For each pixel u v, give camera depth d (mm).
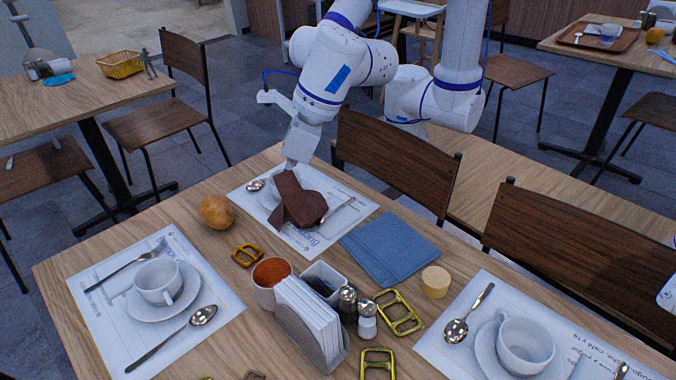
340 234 933
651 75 3322
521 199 934
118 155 2641
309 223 933
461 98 1253
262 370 679
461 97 1250
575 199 1245
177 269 771
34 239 2026
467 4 1090
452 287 801
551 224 913
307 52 880
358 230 925
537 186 1304
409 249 872
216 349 714
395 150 1205
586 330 715
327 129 2809
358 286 812
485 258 858
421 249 870
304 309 633
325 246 904
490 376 635
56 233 2055
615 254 839
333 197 1038
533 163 1407
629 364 662
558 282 1017
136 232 966
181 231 963
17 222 2137
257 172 1148
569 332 713
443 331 724
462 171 1386
